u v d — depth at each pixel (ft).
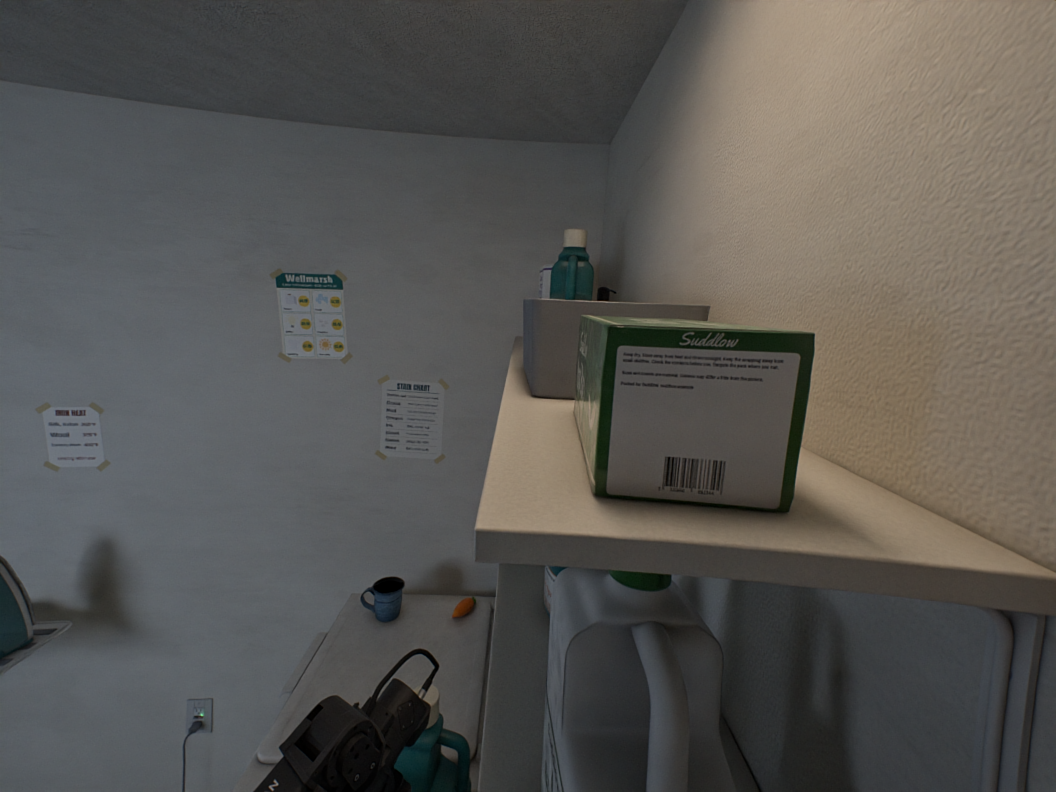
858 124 1.397
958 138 1.100
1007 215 0.985
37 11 3.883
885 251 1.251
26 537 6.158
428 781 3.262
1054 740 0.899
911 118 1.225
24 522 6.129
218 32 3.756
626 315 1.961
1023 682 0.921
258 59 4.079
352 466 6.013
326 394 5.865
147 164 5.473
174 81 4.735
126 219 5.565
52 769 6.626
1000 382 0.968
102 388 5.869
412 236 5.555
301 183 5.478
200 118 5.393
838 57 1.521
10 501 6.088
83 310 5.728
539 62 3.712
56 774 6.637
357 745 2.007
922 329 1.130
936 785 1.107
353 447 5.973
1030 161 0.960
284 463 6.010
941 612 1.073
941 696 1.082
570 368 2.002
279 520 6.130
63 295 5.703
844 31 1.511
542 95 4.248
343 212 5.521
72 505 6.097
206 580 6.255
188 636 6.372
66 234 5.599
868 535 0.937
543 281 4.814
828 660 1.405
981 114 1.060
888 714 1.214
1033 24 0.996
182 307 5.711
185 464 6.015
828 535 0.922
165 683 6.468
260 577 6.251
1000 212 0.997
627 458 0.995
